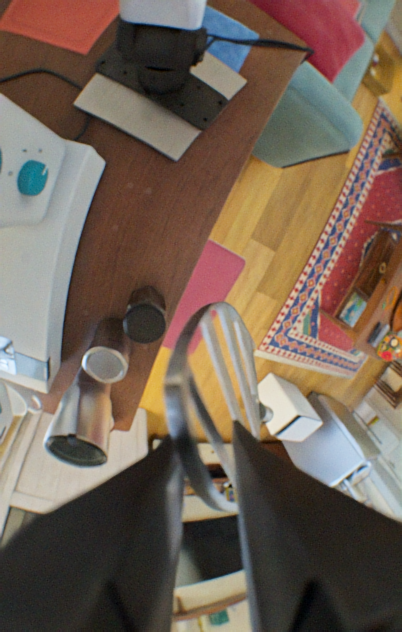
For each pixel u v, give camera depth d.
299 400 1.509
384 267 1.131
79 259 0.288
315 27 0.206
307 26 0.208
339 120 0.347
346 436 1.378
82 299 0.320
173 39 0.079
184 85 0.176
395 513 1.967
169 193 0.275
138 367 0.411
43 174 0.117
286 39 0.152
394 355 1.028
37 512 0.562
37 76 0.123
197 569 0.936
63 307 0.297
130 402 0.454
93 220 0.267
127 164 0.239
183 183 0.272
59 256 0.215
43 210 0.164
